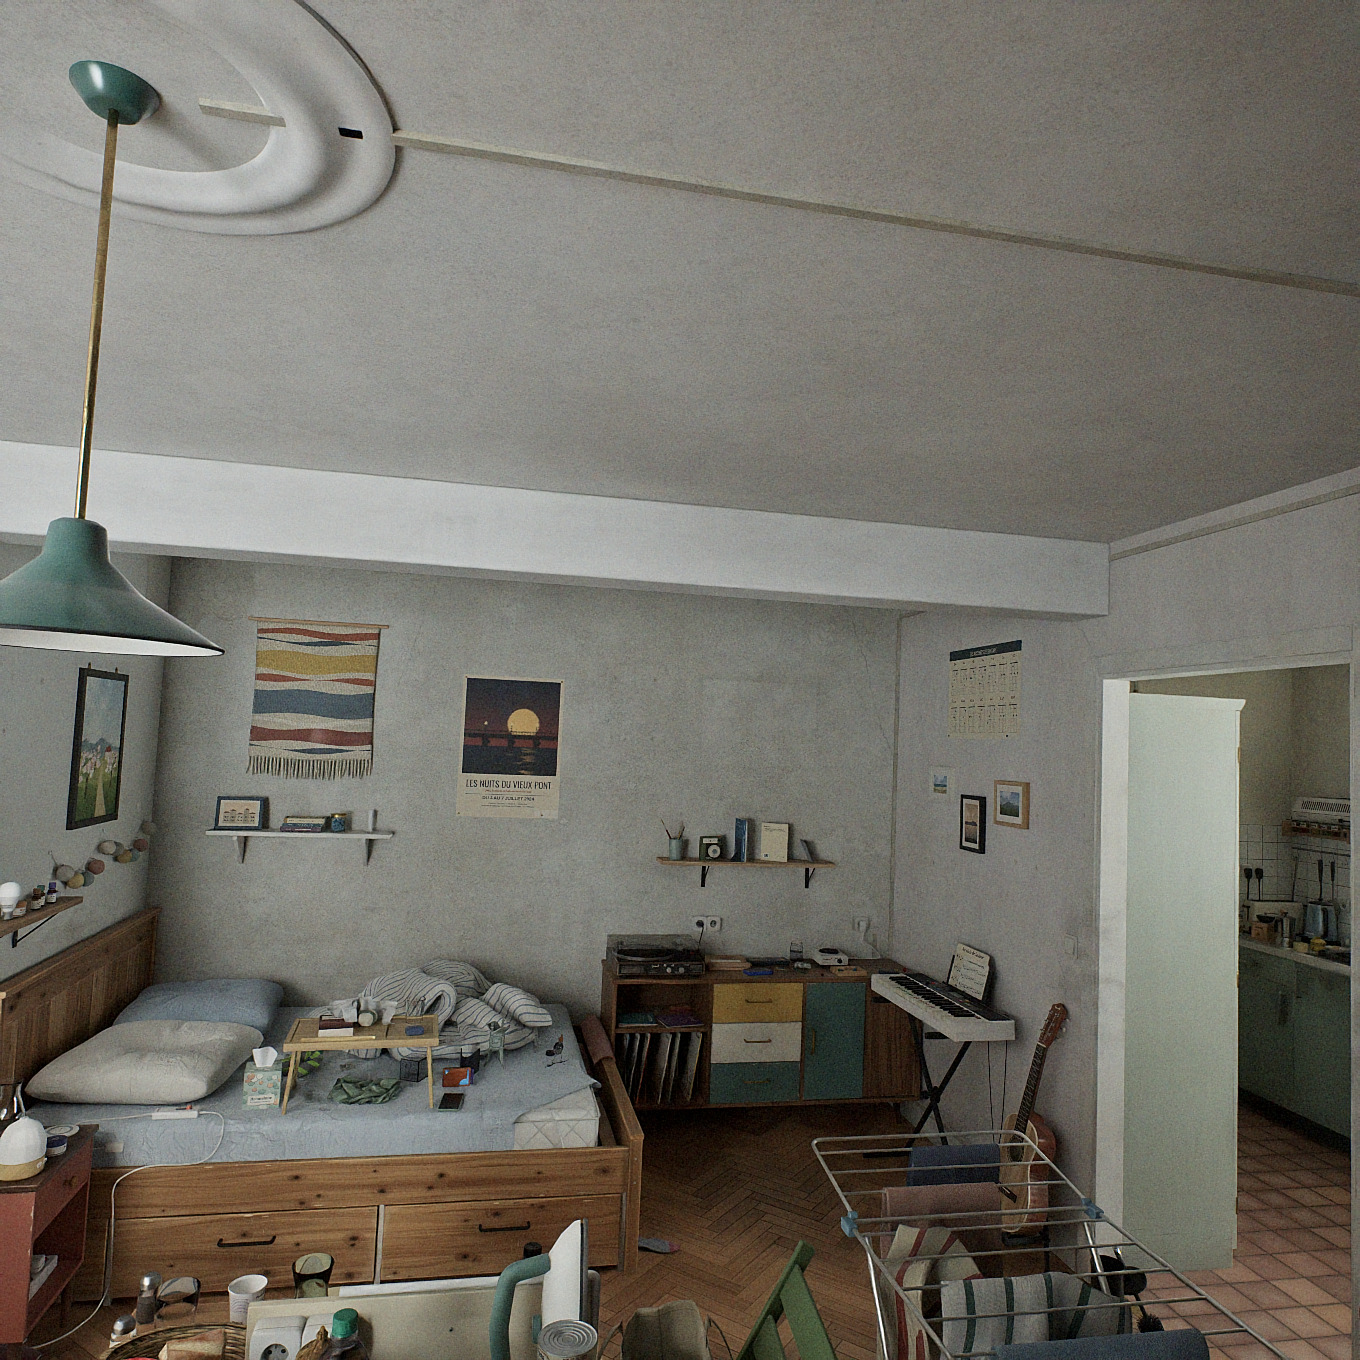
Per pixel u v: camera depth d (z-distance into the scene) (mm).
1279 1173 4382
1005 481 2792
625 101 1201
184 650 1323
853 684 5192
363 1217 3169
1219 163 1274
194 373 2203
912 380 2063
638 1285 3262
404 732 4712
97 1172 3017
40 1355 2760
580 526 3124
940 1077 4551
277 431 2611
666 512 3184
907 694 5135
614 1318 3070
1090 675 3564
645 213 1454
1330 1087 4683
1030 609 3438
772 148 1283
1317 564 2629
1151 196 1355
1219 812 3633
